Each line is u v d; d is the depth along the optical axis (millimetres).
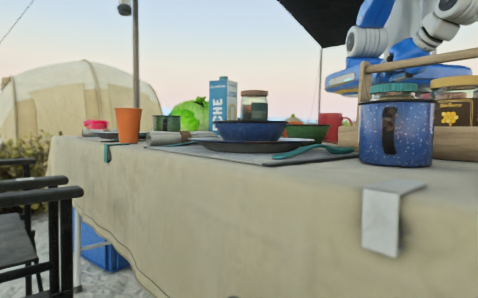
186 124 1077
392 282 202
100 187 740
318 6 3188
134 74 2508
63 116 4367
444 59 507
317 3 3141
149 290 497
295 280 263
